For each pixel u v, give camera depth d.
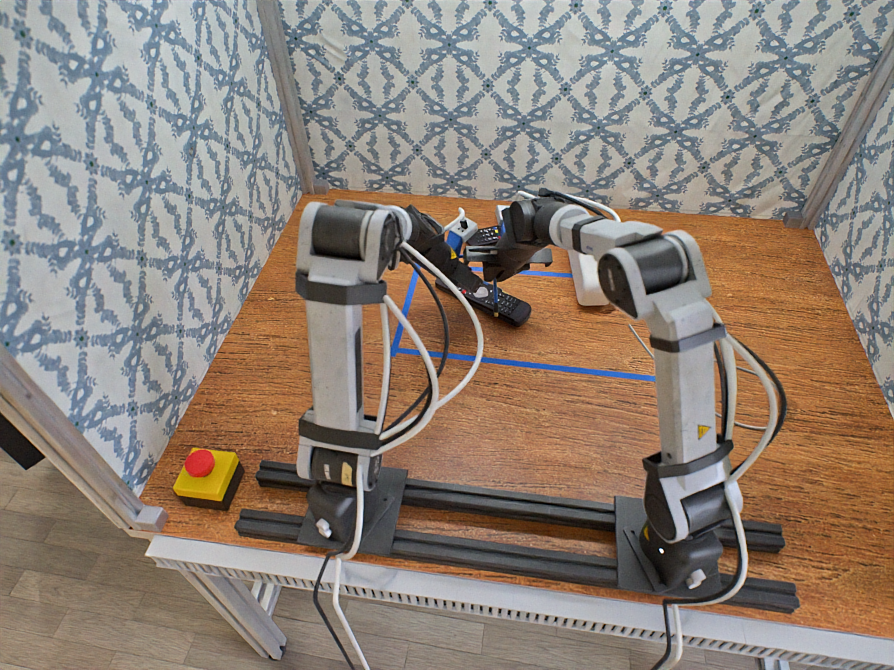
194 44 0.921
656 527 0.698
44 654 1.438
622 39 1.083
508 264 0.949
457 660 1.410
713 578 0.757
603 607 0.773
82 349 0.745
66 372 0.722
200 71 0.944
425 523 0.853
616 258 0.610
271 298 1.174
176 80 0.884
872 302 1.043
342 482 0.725
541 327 1.106
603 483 0.889
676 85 1.129
